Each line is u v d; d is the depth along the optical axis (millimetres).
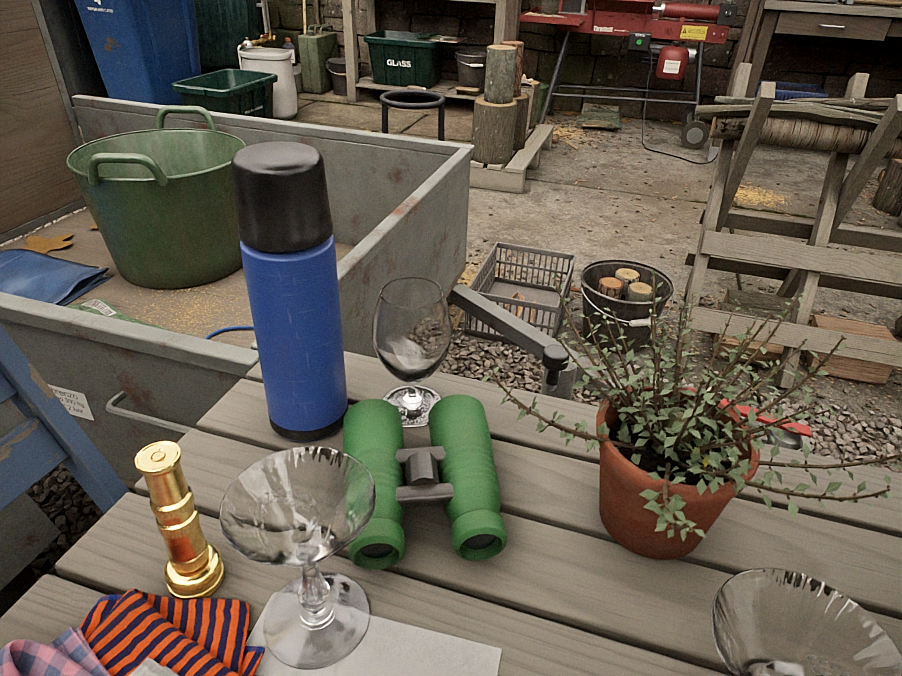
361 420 535
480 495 481
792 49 4147
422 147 1469
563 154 3811
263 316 511
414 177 1516
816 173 3680
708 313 1876
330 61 4776
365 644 421
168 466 383
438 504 488
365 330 1033
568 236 2797
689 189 3371
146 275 1416
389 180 1541
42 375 878
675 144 4087
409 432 601
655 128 4405
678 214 3063
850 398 1876
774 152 4016
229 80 4016
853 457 1676
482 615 444
